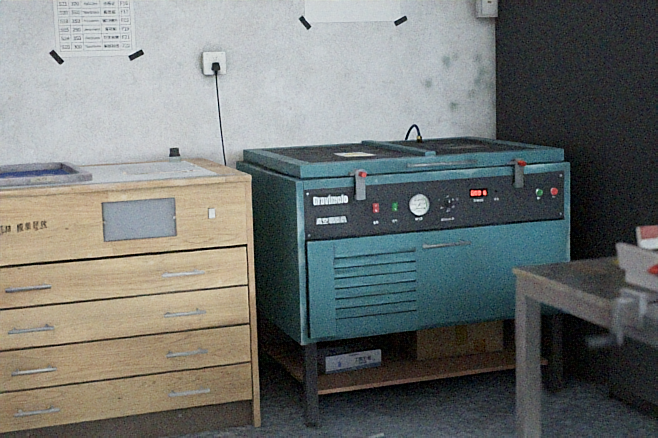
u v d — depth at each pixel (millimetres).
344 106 4554
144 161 4270
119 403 3638
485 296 3903
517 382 2438
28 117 4145
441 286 3841
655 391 3762
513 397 4049
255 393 3793
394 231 3772
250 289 3739
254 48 4397
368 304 3753
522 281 2381
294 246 3702
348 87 4549
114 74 4229
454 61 4691
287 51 4444
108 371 3612
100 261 3556
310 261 3668
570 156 4235
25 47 4109
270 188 3929
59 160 4203
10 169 3997
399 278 3784
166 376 3679
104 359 3602
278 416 3914
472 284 3880
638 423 3733
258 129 4446
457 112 4727
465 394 4100
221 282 3699
